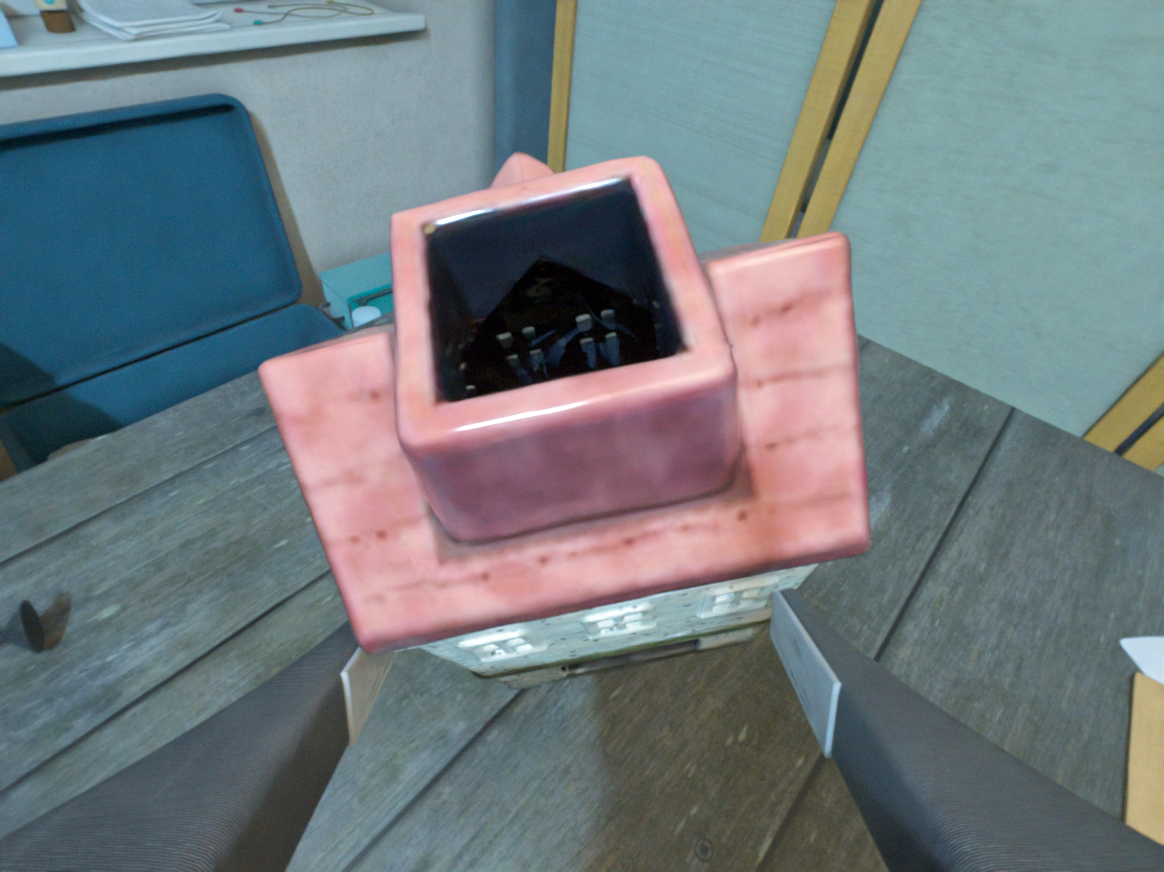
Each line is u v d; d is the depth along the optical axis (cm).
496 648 13.8
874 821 9.2
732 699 38.9
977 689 40.8
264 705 9.8
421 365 8.5
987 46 59.9
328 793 33.4
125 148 88.8
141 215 93.6
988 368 77.2
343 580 10.7
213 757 8.6
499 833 32.7
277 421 9.8
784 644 13.1
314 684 10.3
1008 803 7.8
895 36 62.4
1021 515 52.5
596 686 38.9
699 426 8.6
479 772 34.8
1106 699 41.0
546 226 10.3
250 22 94.8
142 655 38.0
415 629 11.0
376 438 9.9
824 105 69.3
